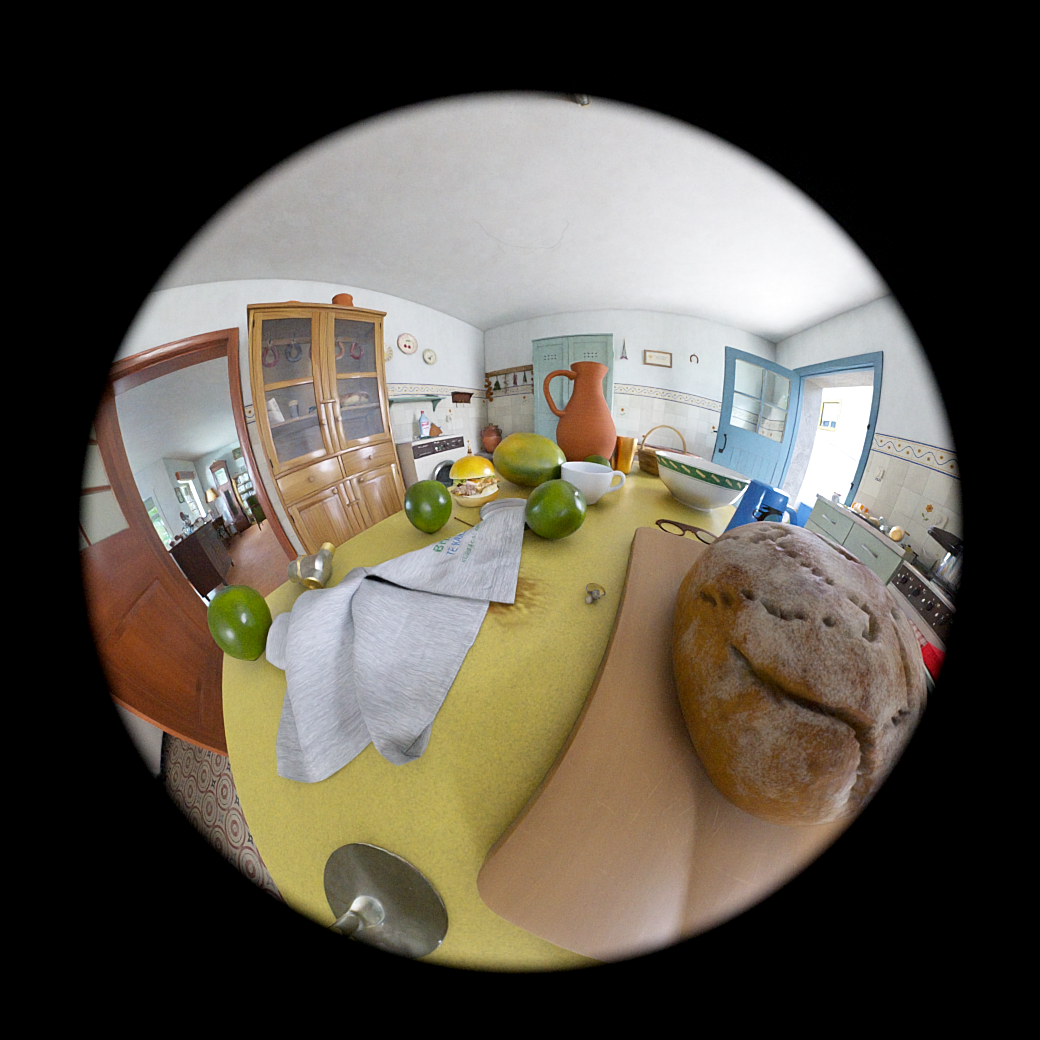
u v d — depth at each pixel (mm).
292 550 891
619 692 74
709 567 75
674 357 1286
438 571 183
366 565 199
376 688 74
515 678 104
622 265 565
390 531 271
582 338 1357
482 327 1878
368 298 660
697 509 320
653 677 76
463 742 67
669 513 301
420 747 59
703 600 68
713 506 282
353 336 731
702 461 375
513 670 108
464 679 102
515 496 372
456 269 701
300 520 717
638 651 92
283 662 63
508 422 2674
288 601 129
